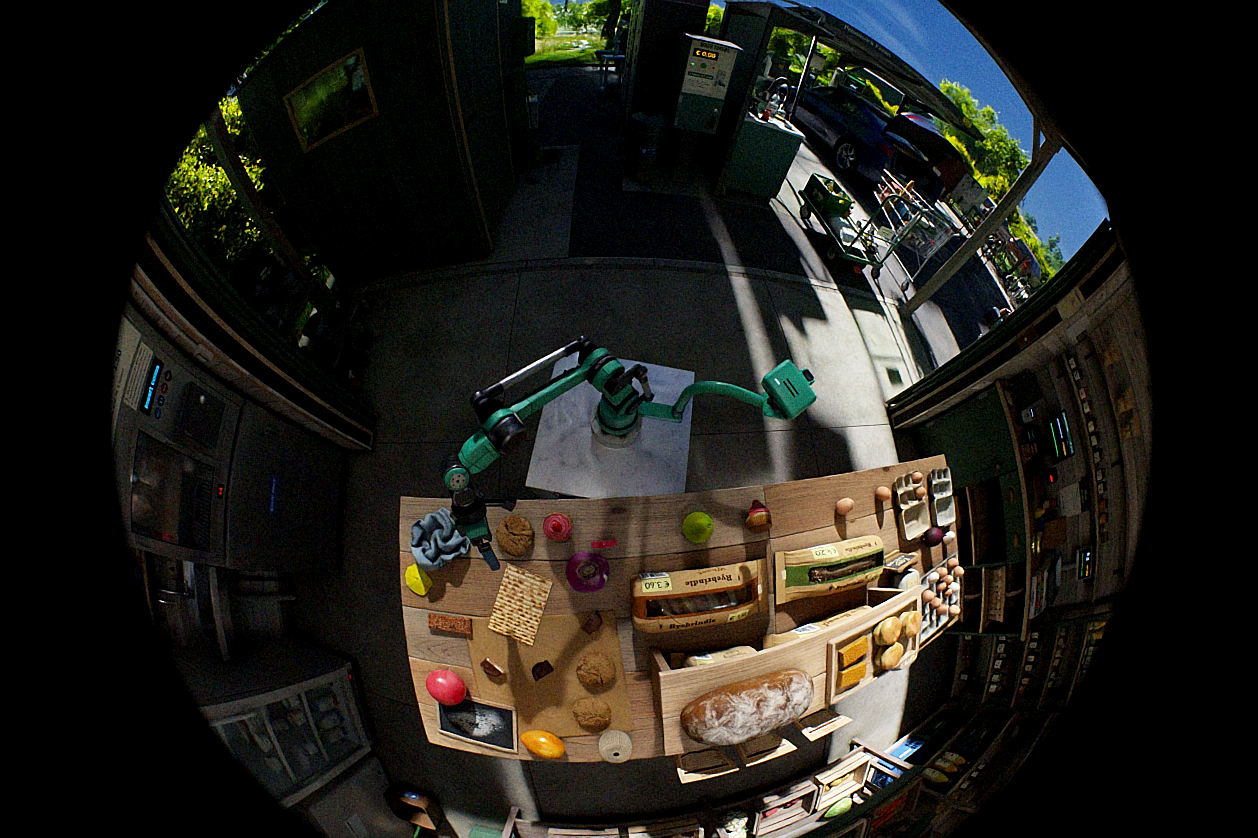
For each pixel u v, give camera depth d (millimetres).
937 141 2067
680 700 432
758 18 946
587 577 620
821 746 1056
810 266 2341
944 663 1221
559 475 887
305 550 908
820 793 730
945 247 3517
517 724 512
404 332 1736
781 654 472
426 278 1909
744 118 1751
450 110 945
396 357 1671
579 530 706
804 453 1718
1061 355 691
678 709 424
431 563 592
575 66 4993
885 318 2268
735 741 337
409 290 1856
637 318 1911
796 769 994
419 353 1696
